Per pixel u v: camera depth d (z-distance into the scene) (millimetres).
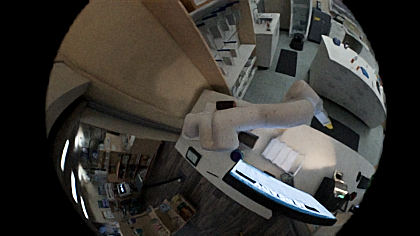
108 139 1292
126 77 458
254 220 880
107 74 334
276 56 1795
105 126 366
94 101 264
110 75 355
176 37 576
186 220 1034
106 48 250
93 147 1940
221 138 248
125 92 491
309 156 429
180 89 913
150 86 645
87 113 239
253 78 1867
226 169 664
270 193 195
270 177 365
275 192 208
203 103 1008
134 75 502
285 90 1472
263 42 1208
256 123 244
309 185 345
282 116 192
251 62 1477
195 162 773
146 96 648
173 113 960
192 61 871
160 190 1842
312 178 355
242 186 206
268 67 1680
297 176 421
